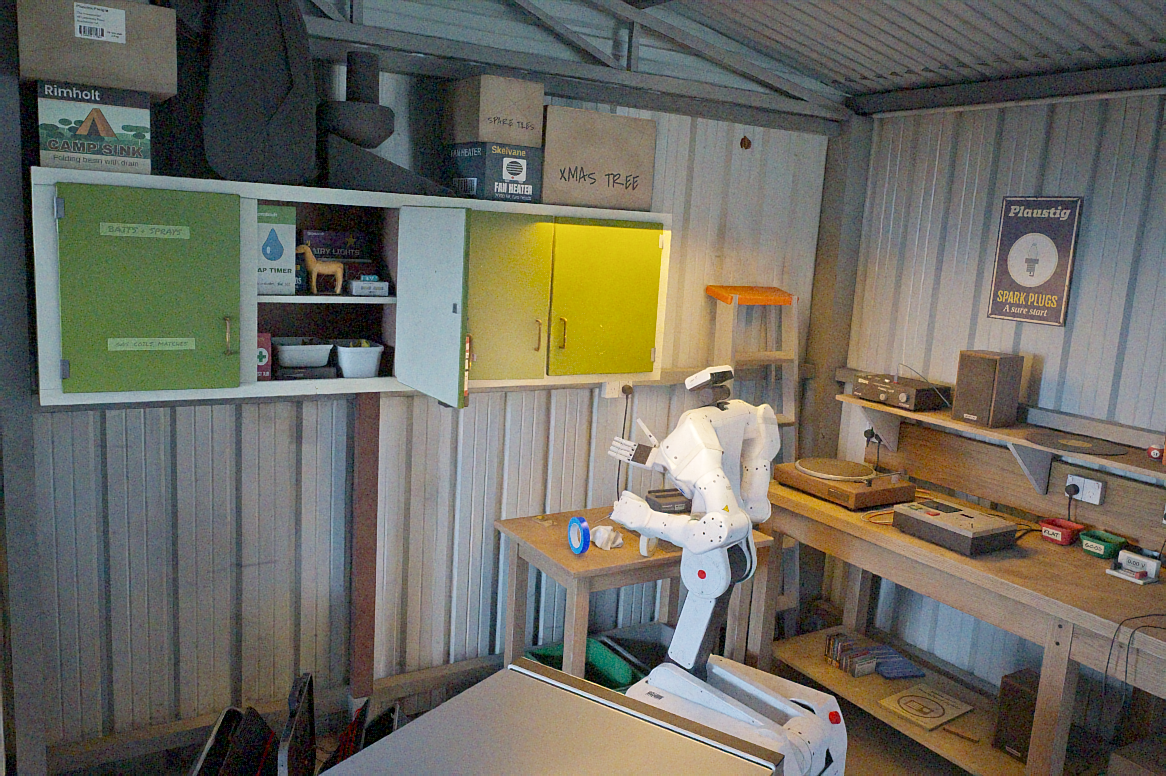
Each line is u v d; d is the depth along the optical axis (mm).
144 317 2318
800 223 4012
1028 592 2652
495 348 2815
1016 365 3227
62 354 2238
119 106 2270
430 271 2463
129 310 2297
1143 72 2959
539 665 1997
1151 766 2573
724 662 3155
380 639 3308
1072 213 3217
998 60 3262
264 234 2511
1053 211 3274
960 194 3615
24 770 2488
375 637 3296
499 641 3577
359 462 3027
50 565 2706
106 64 2195
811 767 2713
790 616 4005
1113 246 3128
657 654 3756
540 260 2824
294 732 2692
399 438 3210
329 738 3236
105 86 2227
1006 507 3501
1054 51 3084
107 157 2276
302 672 3175
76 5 2142
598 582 3032
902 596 3958
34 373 2599
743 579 2958
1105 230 3151
